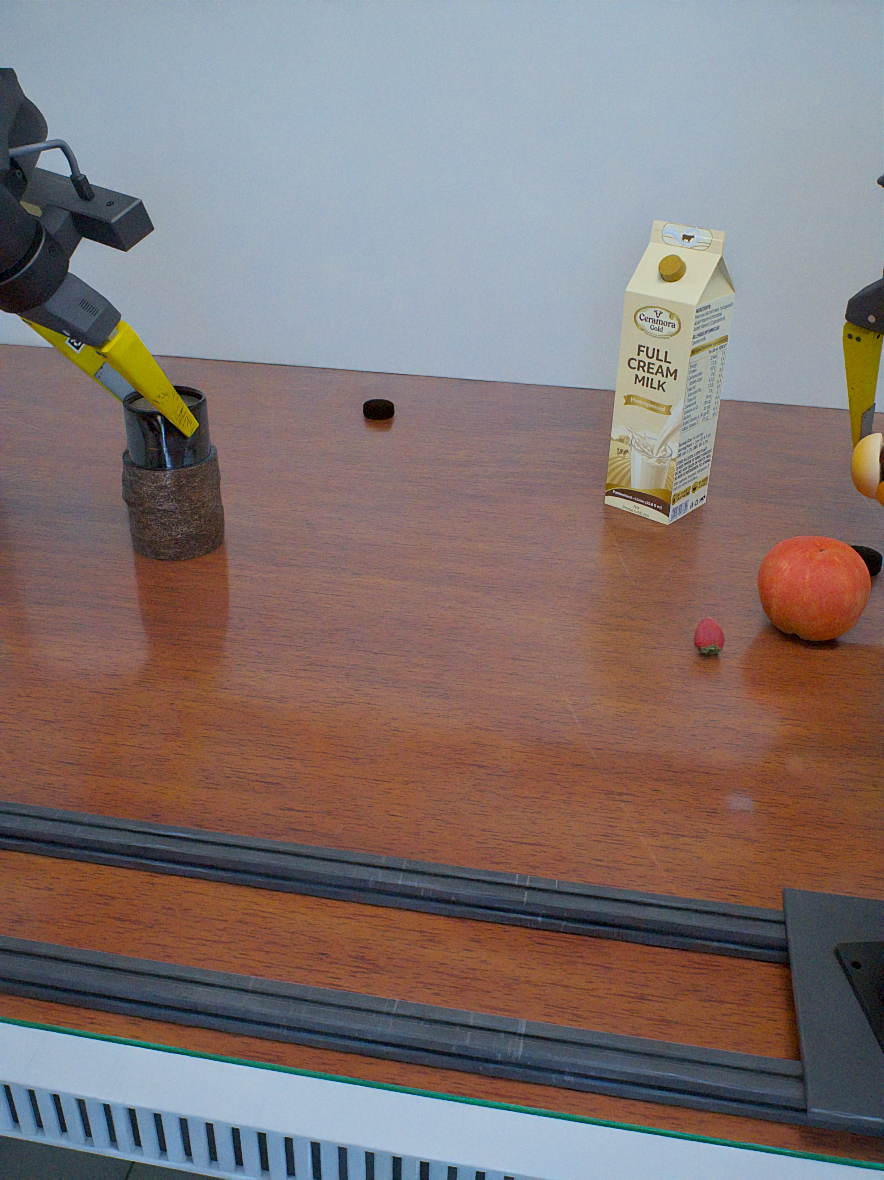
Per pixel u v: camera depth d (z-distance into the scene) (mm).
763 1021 546
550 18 1209
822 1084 484
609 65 1221
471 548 996
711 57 1200
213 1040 529
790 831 671
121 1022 536
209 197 1367
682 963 578
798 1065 500
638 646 856
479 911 598
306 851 617
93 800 681
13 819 633
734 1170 479
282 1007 522
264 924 595
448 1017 520
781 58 1189
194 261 1408
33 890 612
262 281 1405
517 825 671
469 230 1332
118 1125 512
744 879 634
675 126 1239
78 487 1093
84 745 729
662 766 725
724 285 986
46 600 896
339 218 1352
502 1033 517
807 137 1221
